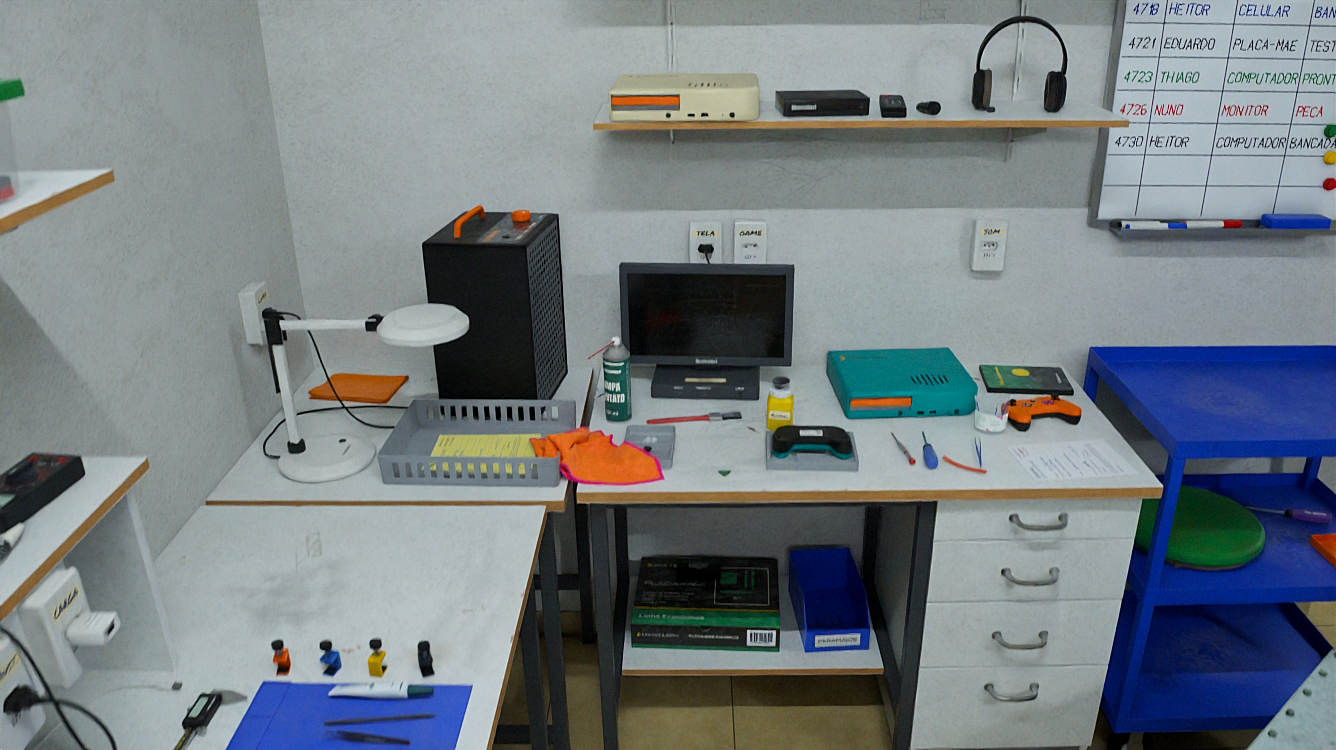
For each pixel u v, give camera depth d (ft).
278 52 7.136
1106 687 7.641
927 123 6.439
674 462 6.596
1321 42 6.952
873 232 7.607
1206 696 7.510
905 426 7.021
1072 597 6.640
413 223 7.627
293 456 6.569
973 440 6.813
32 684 3.419
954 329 7.906
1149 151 7.287
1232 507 7.510
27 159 4.510
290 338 7.626
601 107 7.035
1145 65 7.046
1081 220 7.544
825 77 7.163
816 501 6.274
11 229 3.434
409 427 6.909
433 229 7.644
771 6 6.977
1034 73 7.125
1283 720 5.374
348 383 7.787
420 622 5.087
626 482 6.352
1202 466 8.359
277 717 4.449
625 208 7.562
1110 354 7.714
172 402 5.846
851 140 7.337
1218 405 6.988
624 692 8.356
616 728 7.153
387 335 6.081
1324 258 7.626
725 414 7.170
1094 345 7.942
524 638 6.318
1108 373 7.329
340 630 5.030
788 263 7.714
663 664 7.674
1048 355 7.982
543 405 7.001
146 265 5.562
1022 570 6.559
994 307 7.829
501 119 7.311
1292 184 7.361
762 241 7.532
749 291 7.320
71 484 4.101
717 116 6.408
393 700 4.552
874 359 7.590
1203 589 6.700
